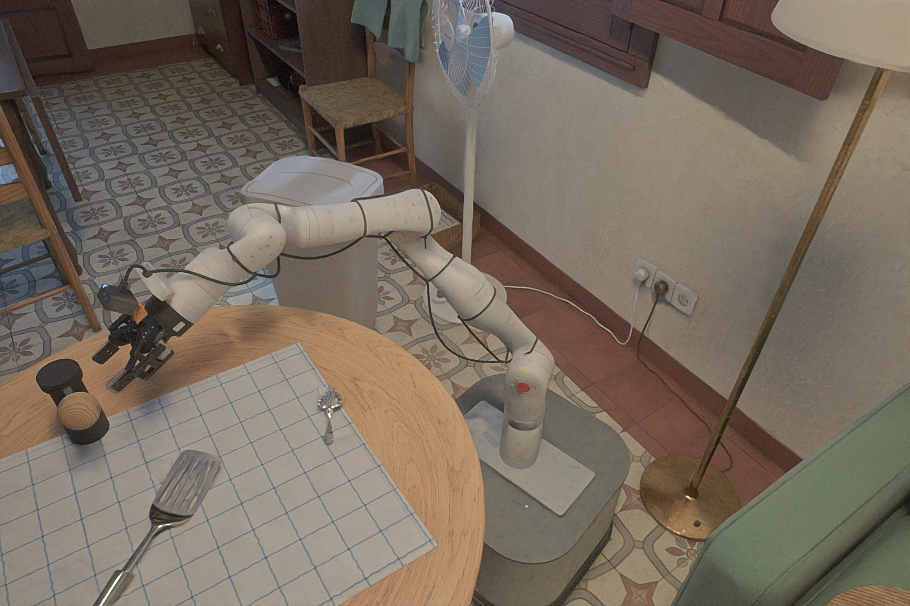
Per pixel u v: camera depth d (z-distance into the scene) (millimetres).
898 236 1400
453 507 941
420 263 1259
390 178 2958
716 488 1822
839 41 893
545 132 2285
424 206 1187
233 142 3436
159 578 847
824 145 1466
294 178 1944
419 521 921
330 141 3410
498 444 1562
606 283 2294
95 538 888
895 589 1173
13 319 2319
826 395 1693
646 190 1975
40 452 996
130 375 947
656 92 1813
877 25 855
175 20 4431
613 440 1593
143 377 943
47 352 2195
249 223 984
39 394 1087
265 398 1092
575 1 1918
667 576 1637
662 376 2179
